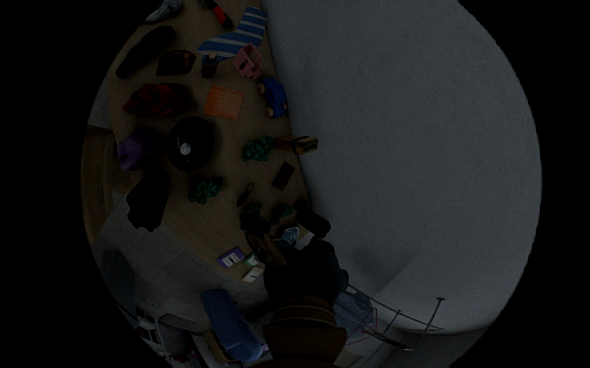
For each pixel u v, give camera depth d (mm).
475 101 84
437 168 203
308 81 311
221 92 259
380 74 190
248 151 335
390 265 484
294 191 562
